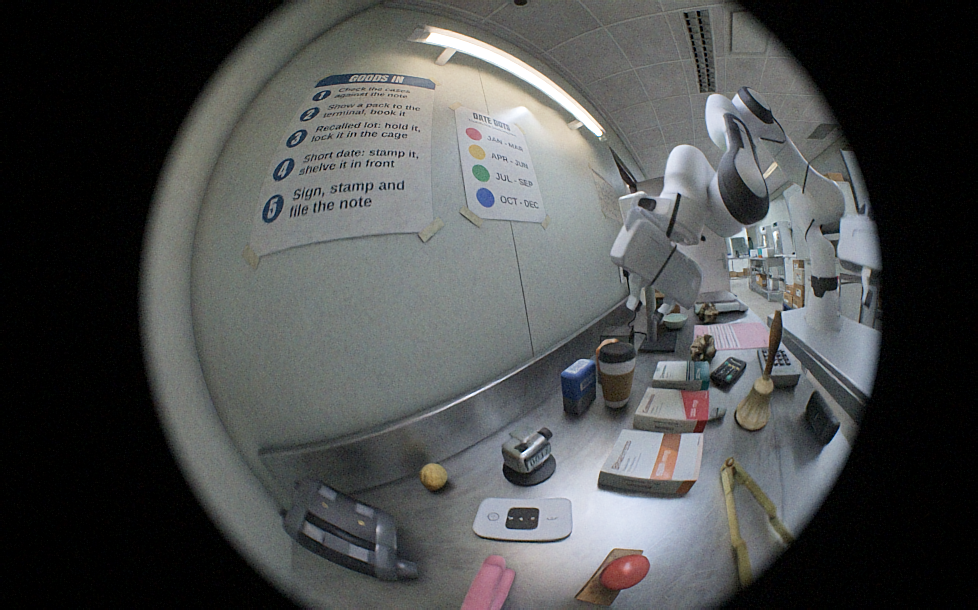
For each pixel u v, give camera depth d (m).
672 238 0.254
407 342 0.240
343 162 0.166
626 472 0.130
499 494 0.162
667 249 0.226
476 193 0.323
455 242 0.296
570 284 0.499
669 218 0.217
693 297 0.253
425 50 0.194
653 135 1.689
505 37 0.439
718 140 0.131
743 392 0.134
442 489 0.168
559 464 0.200
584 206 0.606
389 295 0.228
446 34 0.122
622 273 0.783
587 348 0.503
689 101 0.676
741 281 3.562
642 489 0.109
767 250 1.296
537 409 0.346
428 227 0.265
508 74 0.424
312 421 0.126
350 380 0.181
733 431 0.092
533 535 0.089
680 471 0.091
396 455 0.182
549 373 0.392
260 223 0.083
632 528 0.064
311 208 0.145
